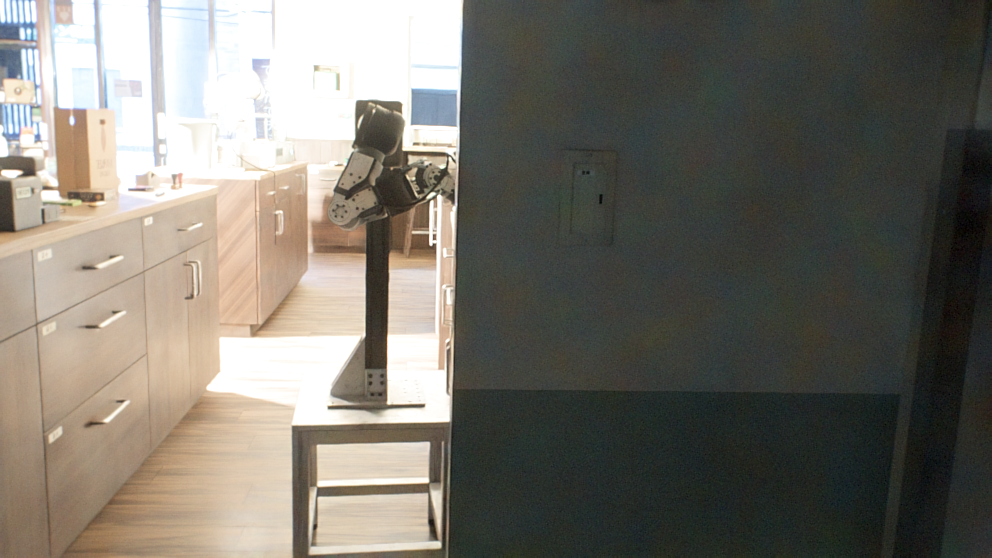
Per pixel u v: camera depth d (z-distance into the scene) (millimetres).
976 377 1064
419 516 2627
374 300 2199
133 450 2682
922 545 1099
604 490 1139
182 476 2859
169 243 3002
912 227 1107
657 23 1034
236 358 4295
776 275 1104
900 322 1130
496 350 1092
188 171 4555
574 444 1123
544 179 1057
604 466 1133
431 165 1941
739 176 1077
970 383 1065
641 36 1035
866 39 1058
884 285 1119
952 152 1031
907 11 1056
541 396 1108
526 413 1110
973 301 1044
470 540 1136
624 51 1037
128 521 2530
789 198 1087
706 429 1135
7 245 1846
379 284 2193
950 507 1094
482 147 1044
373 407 2168
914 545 1098
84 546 2376
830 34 1053
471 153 1044
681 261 1091
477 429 1109
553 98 1040
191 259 3280
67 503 2202
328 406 2148
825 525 1175
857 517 1177
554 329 1093
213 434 3249
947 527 1099
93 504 2372
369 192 1938
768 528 1169
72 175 2921
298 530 2077
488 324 1085
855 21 1053
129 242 2606
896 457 1156
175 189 3362
